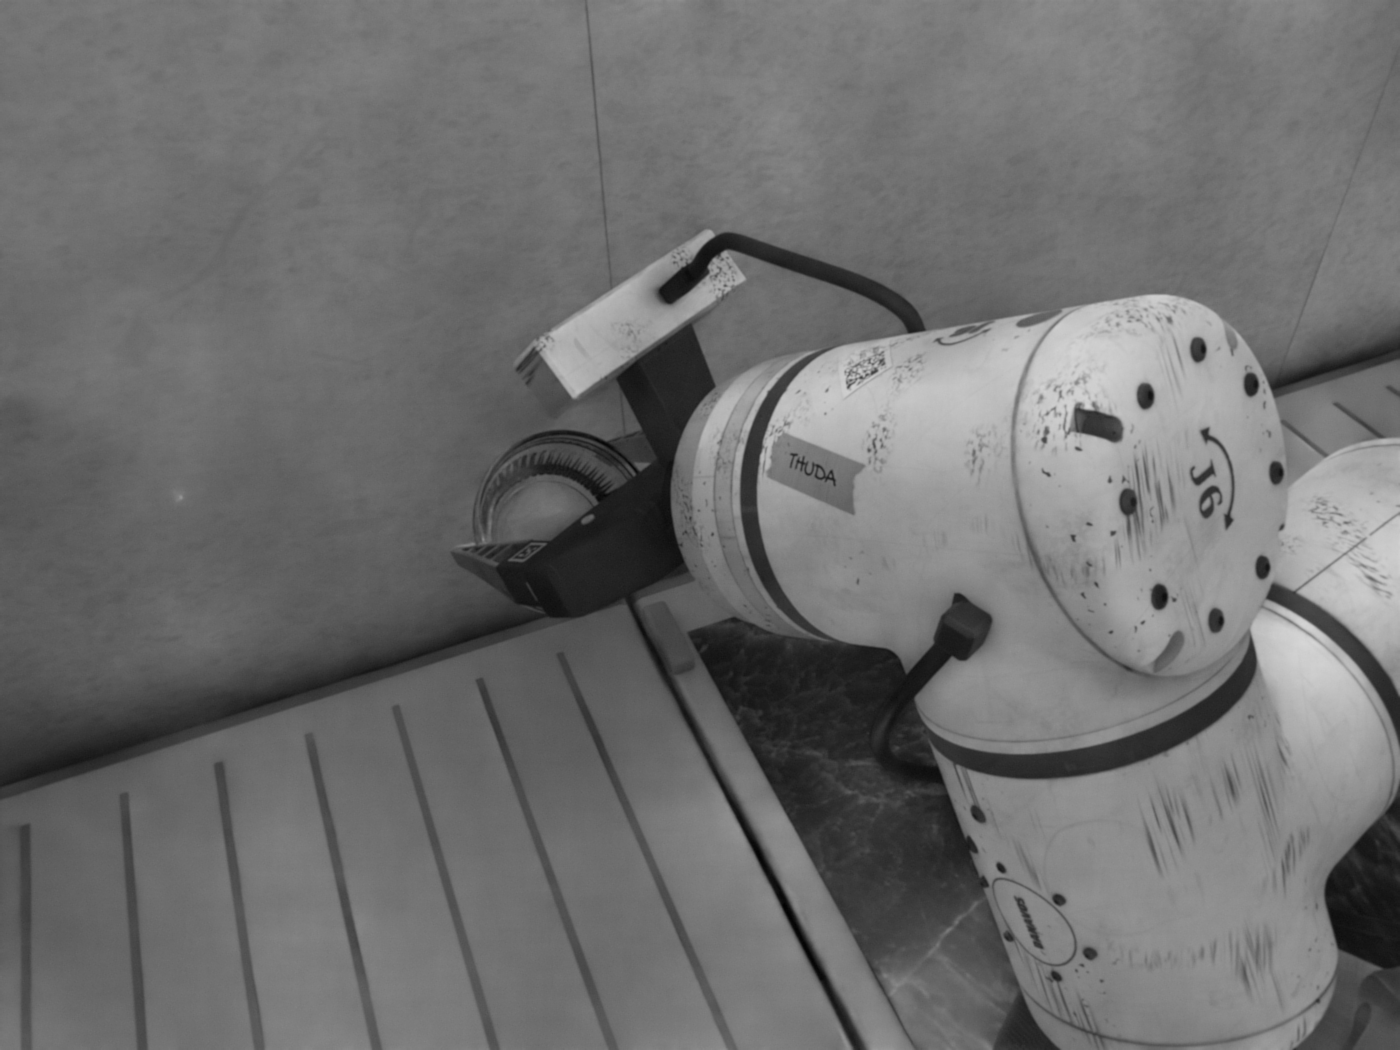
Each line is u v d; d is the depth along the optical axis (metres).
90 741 0.660
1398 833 0.596
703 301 0.439
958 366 0.321
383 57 0.493
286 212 0.517
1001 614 0.310
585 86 0.534
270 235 0.521
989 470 0.298
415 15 0.487
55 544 0.575
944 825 0.606
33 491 0.553
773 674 0.680
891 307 0.379
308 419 0.586
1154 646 0.295
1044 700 0.321
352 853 0.604
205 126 0.483
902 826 0.606
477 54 0.507
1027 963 0.376
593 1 0.512
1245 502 0.317
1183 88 0.671
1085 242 0.717
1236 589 0.314
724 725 0.657
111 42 0.451
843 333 0.687
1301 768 0.354
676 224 0.598
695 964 0.556
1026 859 0.348
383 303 0.562
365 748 0.651
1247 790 0.334
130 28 0.451
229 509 0.601
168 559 0.605
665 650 0.683
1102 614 0.288
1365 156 0.766
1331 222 0.794
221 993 0.552
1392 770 0.377
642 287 0.429
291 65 0.481
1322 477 0.450
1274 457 0.326
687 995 0.546
